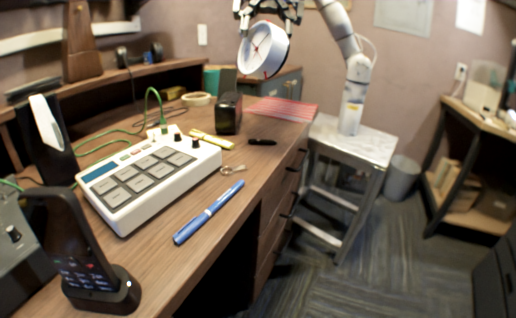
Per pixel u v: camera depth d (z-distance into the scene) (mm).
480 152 1065
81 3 357
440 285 714
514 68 552
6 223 146
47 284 142
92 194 226
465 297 604
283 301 781
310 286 839
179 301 178
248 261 544
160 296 163
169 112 622
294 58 1536
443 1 820
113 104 719
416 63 1117
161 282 177
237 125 500
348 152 705
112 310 135
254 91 874
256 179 335
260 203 421
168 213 262
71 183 296
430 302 653
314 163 1189
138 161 290
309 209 1296
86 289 135
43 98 220
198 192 303
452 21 849
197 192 303
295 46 1488
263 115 604
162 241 222
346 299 763
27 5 306
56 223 107
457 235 970
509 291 356
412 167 1307
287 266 941
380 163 635
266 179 338
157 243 219
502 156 953
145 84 834
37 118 213
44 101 221
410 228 1092
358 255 969
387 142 785
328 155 771
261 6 334
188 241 225
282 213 667
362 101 743
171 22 843
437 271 790
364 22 1174
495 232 717
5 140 266
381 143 774
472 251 831
